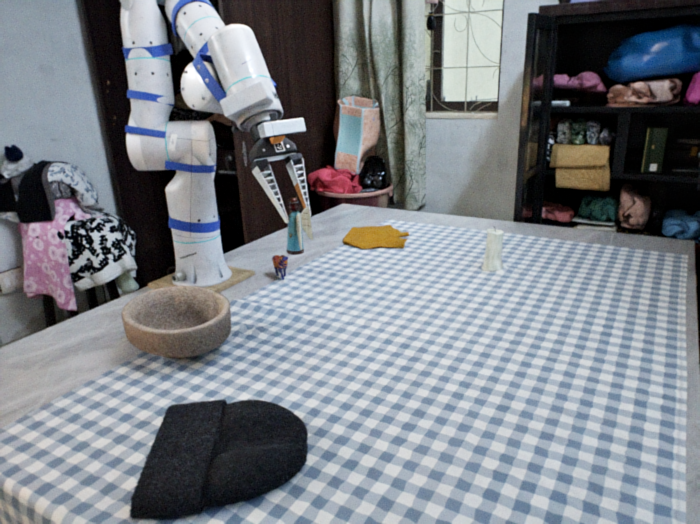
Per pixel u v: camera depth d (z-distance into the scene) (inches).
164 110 52.22
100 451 32.55
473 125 107.04
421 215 82.09
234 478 28.11
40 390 39.24
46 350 45.01
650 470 29.54
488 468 30.04
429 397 36.66
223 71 41.81
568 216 90.81
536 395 36.49
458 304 50.82
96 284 94.59
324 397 37.07
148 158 51.94
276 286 56.61
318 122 113.92
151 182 118.42
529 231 72.35
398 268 60.52
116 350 44.57
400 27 106.03
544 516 26.76
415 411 35.22
